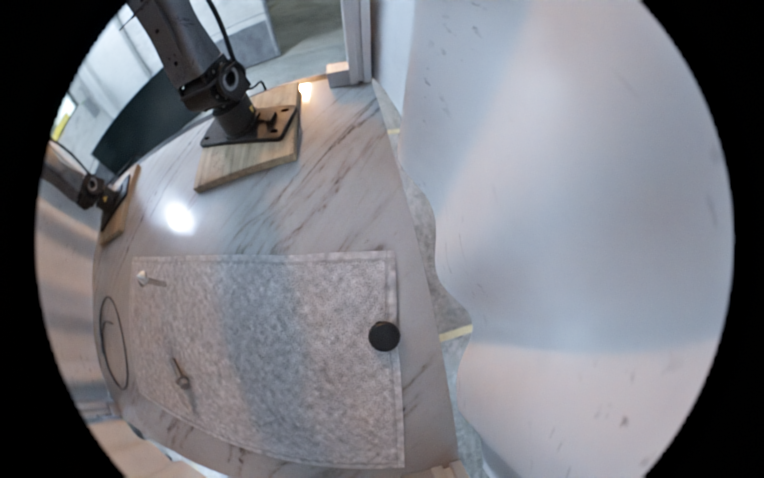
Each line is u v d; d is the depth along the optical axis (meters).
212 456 0.158
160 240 0.263
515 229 0.105
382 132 0.317
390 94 0.334
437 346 0.235
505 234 0.115
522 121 0.082
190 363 0.207
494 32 0.077
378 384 0.218
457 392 0.214
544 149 0.071
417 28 0.123
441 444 0.195
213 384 0.202
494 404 0.128
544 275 0.098
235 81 0.201
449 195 0.216
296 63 1.565
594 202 0.054
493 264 0.138
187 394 0.189
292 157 0.291
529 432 0.077
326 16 2.035
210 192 0.288
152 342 0.206
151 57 0.712
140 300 0.224
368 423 0.202
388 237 0.270
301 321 0.236
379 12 0.213
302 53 1.630
